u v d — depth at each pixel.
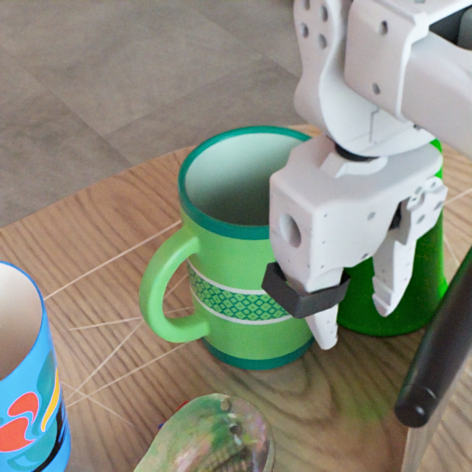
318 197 0.371
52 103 2.174
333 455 0.521
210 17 2.335
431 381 0.425
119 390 0.571
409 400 0.420
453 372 0.433
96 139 2.061
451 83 0.287
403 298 0.557
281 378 0.562
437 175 0.517
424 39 0.301
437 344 0.436
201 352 0.583
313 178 0.379
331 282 0.409
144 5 2.414
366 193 0.369
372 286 0.555
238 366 0.566
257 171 0.554
